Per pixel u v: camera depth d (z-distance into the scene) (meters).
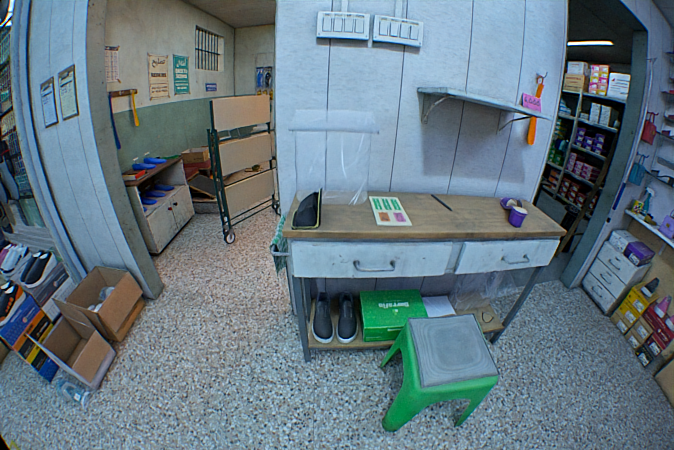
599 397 0.637
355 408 0.831
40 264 0.592
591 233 1.247
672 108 0.620
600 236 1.194
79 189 0.800
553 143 3.224
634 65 0.662
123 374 0.722
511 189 0.967
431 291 1.245
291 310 1.302
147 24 1.273
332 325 1.007
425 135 0.838
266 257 1.706
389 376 0.974
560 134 3.104
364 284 1.180
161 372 0.812
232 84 3.502
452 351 0.663
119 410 0.560
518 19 0.599
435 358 0.645
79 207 0.848
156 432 0.553
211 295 1.321
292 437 0.694
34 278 0.536
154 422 0.589
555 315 1.222
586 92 2.297
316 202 0.709
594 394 0.666
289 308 1.313
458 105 0.784
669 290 0.724
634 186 1.002
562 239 1.877
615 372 0.720
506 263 0.763
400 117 0.803
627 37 1.060
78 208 0.850
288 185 0.904
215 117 1.427
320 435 0.714
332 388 0.912
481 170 0.916
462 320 0.777
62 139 0.653
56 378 0.493
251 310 1.267
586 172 2.580
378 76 0.729
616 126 1.918
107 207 0.872
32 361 0.385
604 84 1.956
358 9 0.609
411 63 0.708
